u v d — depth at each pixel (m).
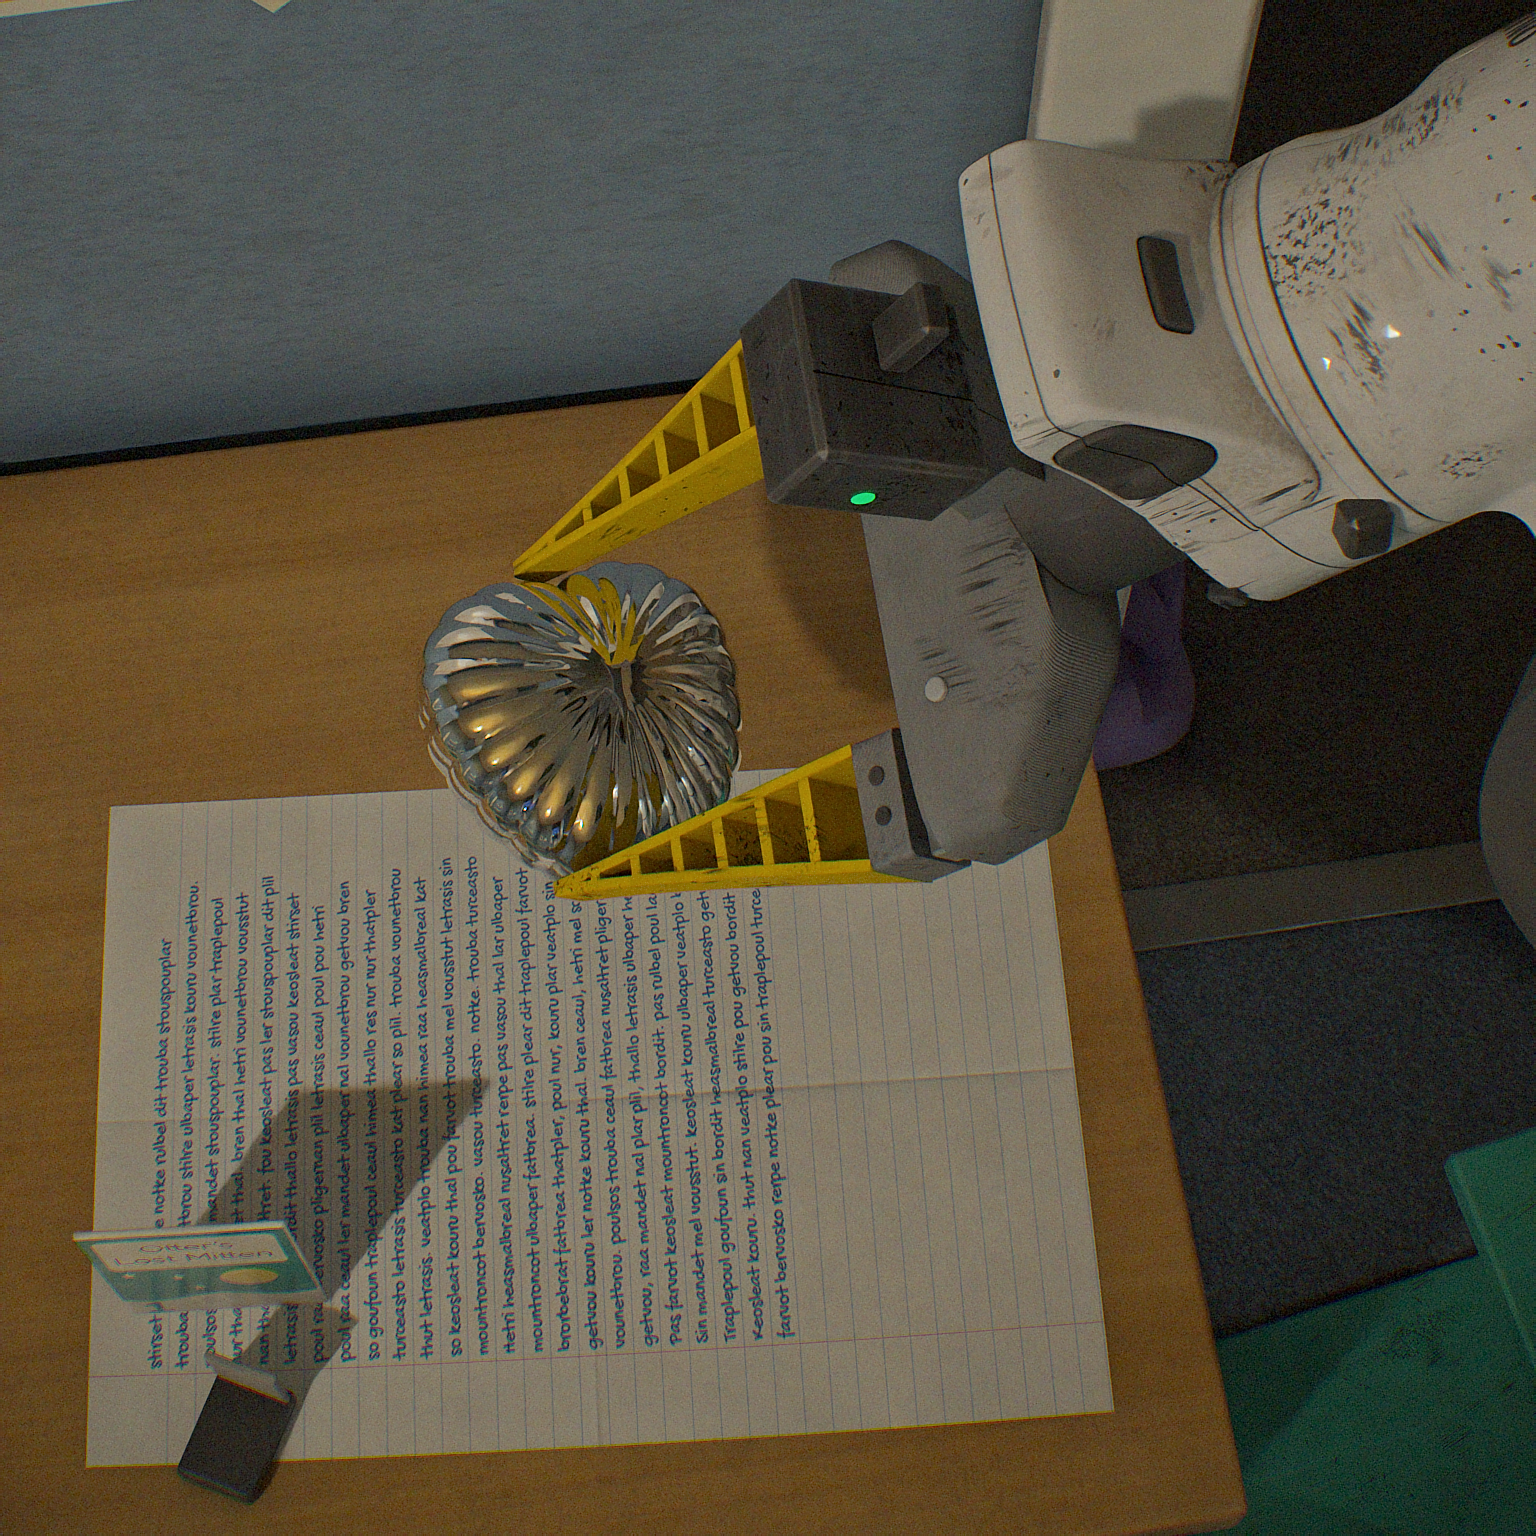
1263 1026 1.637
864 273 0.664
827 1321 0.789
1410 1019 1.636
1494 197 0.518
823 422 0.553
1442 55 2.011
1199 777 1.722
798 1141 0.817
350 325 0.923
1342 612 1.778
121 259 0.875
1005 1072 0.826
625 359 0.962
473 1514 0.763
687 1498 0.764
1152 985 1.653
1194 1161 1.596
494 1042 0.835
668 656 0.722
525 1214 0.808
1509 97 0.522
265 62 0.803
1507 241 0.517
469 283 0.911
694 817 0.670
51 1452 0.774
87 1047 0.837
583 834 0.703
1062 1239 0.800
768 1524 0.760
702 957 0.848
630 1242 0.803
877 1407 0.776
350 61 0.807
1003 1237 0.800
